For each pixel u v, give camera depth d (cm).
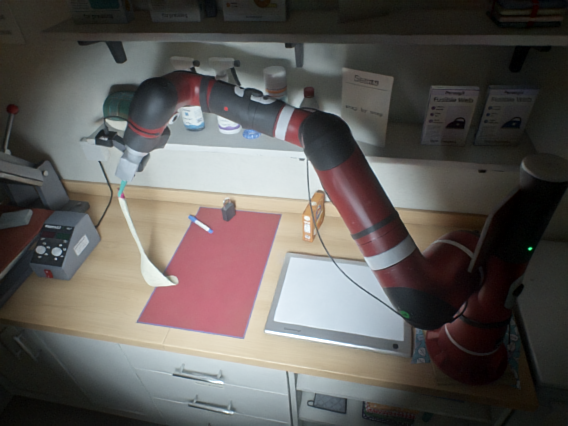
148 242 148.5
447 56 110.1
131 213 162.1
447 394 102.0
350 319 115.9
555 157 70.1
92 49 130.2
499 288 85.2
